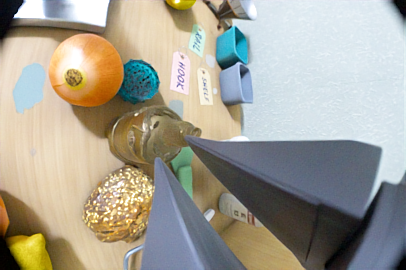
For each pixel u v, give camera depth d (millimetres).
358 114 257
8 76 72
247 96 375
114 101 175
